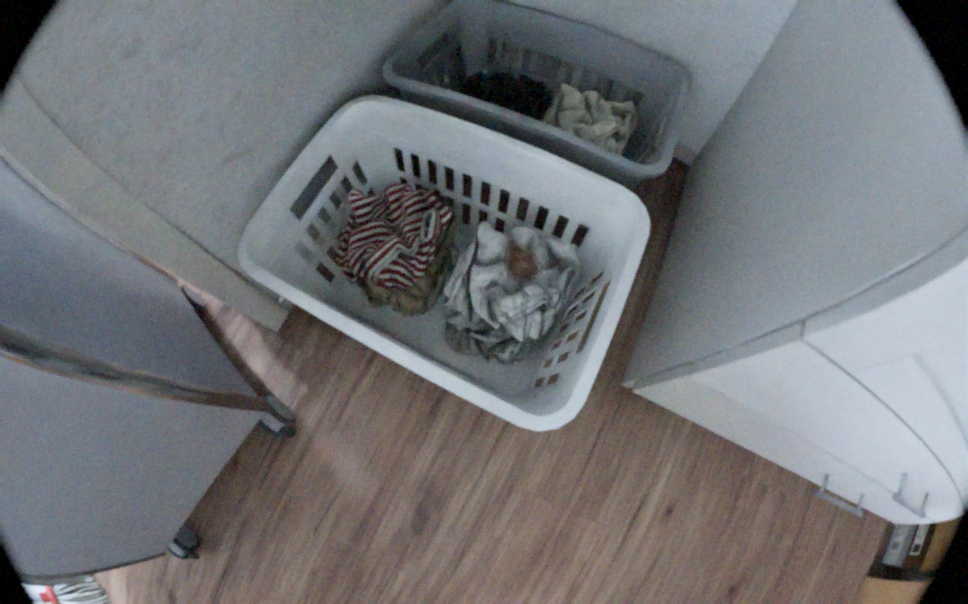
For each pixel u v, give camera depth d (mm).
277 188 476
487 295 509
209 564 560
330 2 405
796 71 318
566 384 438
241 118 396
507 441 640
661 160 484
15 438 138
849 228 192
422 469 627
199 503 597
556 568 574
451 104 553
